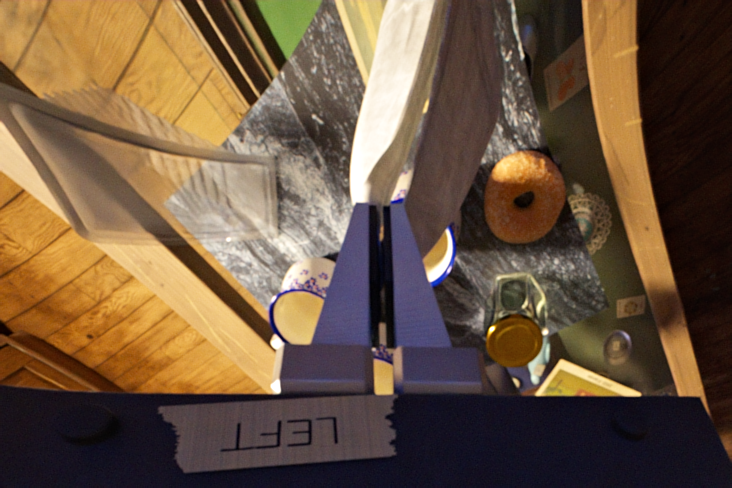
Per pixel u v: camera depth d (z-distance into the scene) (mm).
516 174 462
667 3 1092
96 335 1834
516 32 417
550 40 821
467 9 129
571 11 806
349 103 454
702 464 74
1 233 1603
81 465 62
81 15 1228
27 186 561
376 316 115
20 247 1622
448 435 72
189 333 1784
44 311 1785
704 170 1262
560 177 469
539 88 855
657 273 555
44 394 67
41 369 1822
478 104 161
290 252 568
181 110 1276
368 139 174
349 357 85
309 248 562
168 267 598
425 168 139
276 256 573
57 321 1809
